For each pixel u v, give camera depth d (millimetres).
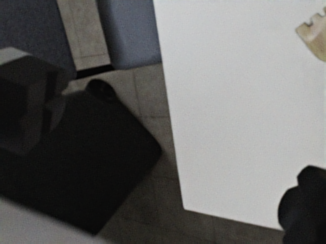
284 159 247
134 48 610
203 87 268
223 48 246
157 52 583
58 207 791
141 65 632
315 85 216
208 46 253
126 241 1642
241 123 258
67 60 586
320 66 211
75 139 983
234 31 236
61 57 576
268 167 257
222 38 244
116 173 999
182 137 299
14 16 507
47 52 554
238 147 267
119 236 1664
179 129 298
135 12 581
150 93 1218
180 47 268
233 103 256
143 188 1426
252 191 274
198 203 315
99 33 1267
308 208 60
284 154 246
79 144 980
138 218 1520
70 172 887
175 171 1278
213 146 282
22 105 56
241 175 275
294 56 218
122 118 1216
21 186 765
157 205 1409
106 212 892
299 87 223
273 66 228
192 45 260
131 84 1259
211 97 266
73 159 925
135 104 1283
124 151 1094
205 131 281
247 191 277
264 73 234
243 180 275
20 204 734
